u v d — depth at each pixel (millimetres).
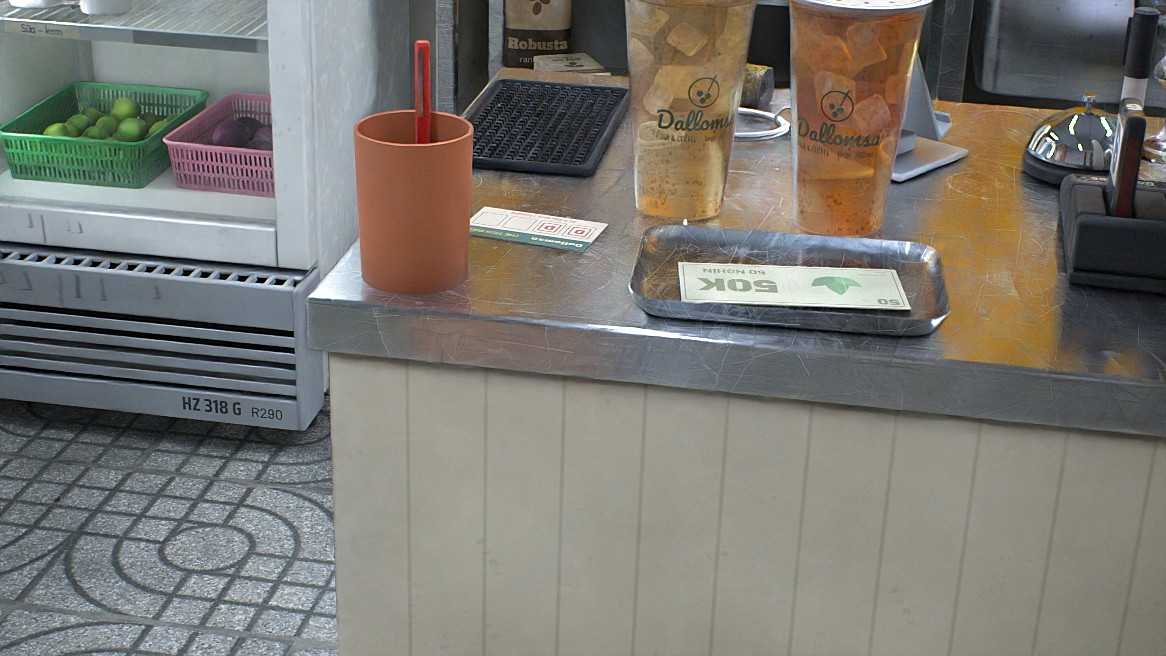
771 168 1295
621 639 1110
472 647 1132
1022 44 2587
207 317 2702
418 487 1091
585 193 1230
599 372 1025
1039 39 2580
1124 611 1041
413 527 1104
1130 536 1021
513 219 1172
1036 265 1127
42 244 2760
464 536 1100
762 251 1122
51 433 2842
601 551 1087
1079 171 1266
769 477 1046
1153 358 997
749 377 1009
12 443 2806
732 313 1012
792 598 1076
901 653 1078
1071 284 1099
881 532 1048
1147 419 978
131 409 2792
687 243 1127
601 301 1049
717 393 1030
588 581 1097
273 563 2496
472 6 3301
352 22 2788
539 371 1032
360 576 1125
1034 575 1042
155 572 2464
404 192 1021
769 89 1447
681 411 1039
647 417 1044
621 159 1303
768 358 1003
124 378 3041
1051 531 1028
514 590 1109
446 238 1042
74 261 2896
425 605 1125
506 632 1123
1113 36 2560
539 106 1415
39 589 2414
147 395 2776
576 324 1017
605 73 2905
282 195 2653
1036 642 1059
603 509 1075
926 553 1048
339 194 2809
